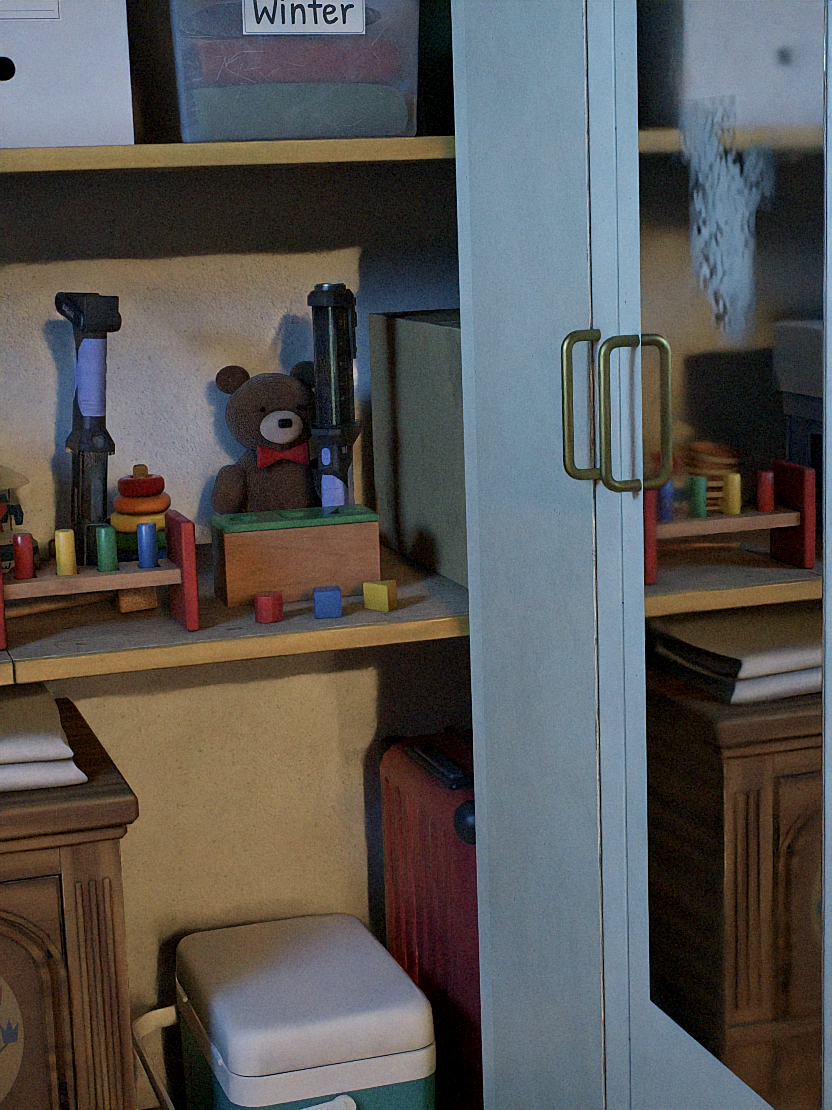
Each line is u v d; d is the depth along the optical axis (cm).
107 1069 221.4
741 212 146.1
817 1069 146.9
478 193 197.5
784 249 140.7
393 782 262.2
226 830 278.7
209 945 251.9
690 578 159.9
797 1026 149.3
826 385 137.3
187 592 215.1
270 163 204.9
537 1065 203.7
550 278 181.8
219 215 264.4
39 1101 219.9
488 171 194.3
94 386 233.5
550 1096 200.9
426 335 239.3
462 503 232.4
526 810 200.1
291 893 283.2
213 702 275.0
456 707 286.3
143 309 263.3
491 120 192.3
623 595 174.1
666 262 158.9
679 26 153.1
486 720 209.2
